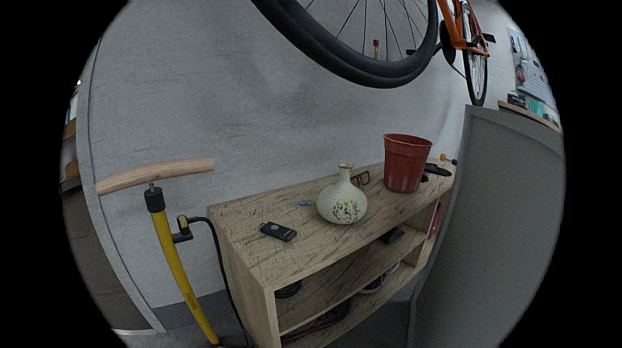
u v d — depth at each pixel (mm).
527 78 1244
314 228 502
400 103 960
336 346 612
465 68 773
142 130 405
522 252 202
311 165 748
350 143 830
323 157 770
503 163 327
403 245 771
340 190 505
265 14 250
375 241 798
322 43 309
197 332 590
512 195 278
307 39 289
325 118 724
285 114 632
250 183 630
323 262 402
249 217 529
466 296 357
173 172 350
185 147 487
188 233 404
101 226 358
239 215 534
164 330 529
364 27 701
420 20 902
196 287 603
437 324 450
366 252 740
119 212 405
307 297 554
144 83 372
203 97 478
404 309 751
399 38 835
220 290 664
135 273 456
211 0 386
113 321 411
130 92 355
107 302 495
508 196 293
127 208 420
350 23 659
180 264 406
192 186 526
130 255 441
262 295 346
